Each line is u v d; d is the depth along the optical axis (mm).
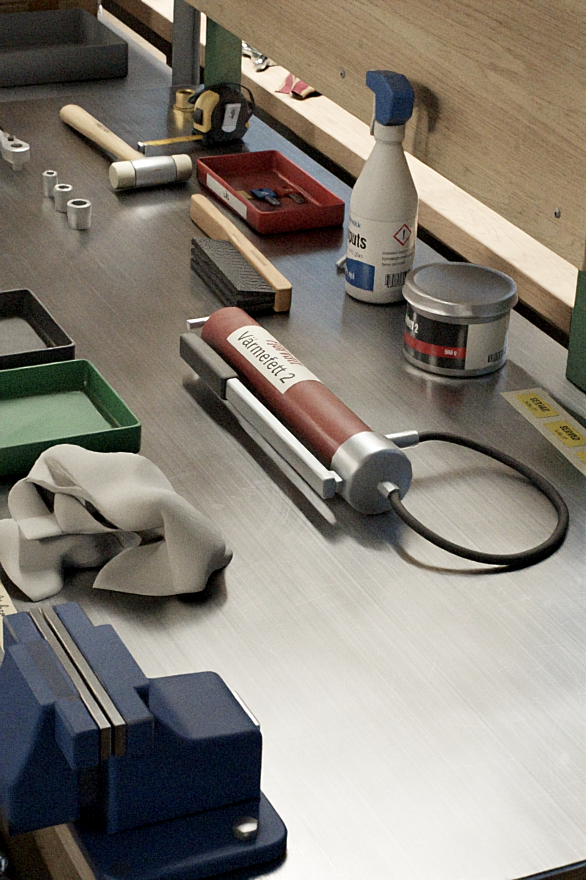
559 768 1364
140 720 1181
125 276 2115
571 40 1767
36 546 1554
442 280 1941
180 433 1791
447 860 1270
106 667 1228
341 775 1346
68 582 1553
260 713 1406
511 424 1839
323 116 2641
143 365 1917
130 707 1191
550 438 1815
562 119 1801
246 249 2124
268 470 1735
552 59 1800
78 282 2094
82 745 1170
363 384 1901
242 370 1835
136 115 2609
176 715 1271
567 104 1789
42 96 2728
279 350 1829
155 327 1999
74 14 2958
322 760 1360
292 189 2360
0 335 1957
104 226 2244
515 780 1350
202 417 1822
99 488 1559
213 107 2489
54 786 1218
